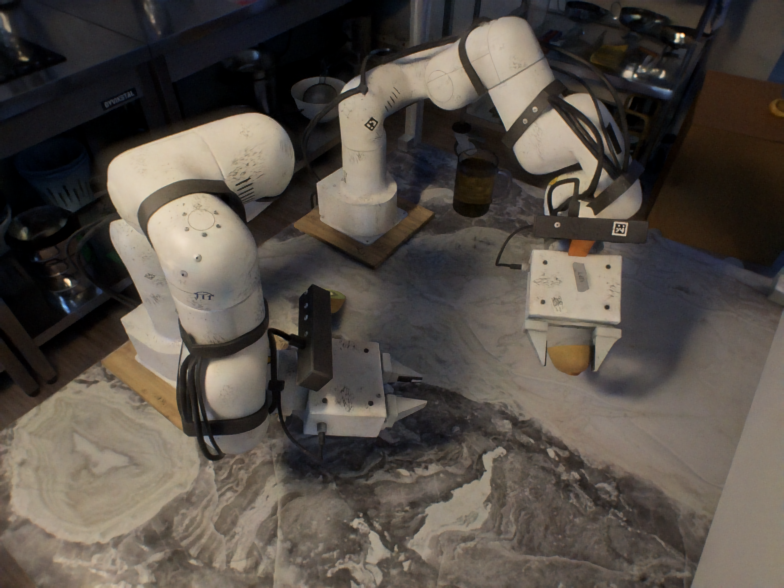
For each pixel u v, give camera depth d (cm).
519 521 68.2
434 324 90.4
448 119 296.1
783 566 44.8
